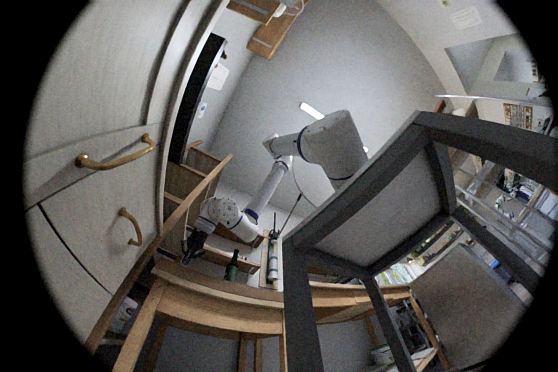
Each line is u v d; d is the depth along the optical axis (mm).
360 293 770
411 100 1665
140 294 536
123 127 149
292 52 1353
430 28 895
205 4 137
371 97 1648
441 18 692
